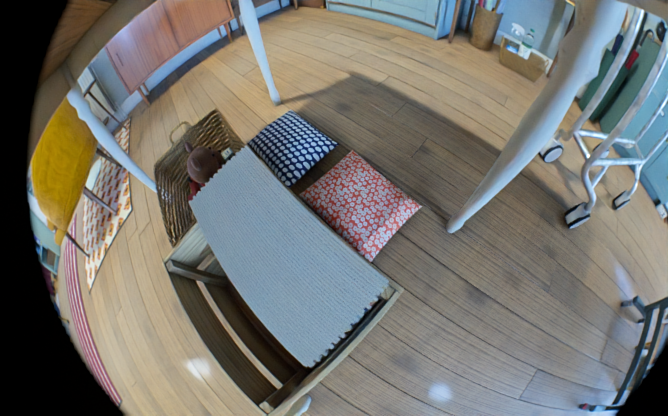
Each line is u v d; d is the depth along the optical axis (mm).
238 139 500
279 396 206
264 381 239
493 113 847
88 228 425
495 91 942
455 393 315
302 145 645
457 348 393
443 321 439
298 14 1604
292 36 1290
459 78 983
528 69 1000
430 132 773
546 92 188
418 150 728
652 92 317
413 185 655
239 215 269
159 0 606
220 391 272
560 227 550
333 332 195
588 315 346
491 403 271
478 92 926
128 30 518
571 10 688
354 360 389
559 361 287
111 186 611
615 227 505
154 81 1142
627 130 600
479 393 302
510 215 591
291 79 972
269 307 207
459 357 378
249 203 279
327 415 288
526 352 346
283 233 258
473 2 1141
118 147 328
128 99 959
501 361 349
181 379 245
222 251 240
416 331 429
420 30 1265
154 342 289
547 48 1027
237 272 227
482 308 447
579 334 317
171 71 1255
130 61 663
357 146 737
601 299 359
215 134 631
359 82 940
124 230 500
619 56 202
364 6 1371
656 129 368
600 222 534
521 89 980
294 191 643
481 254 531
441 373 357
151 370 203
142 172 447
